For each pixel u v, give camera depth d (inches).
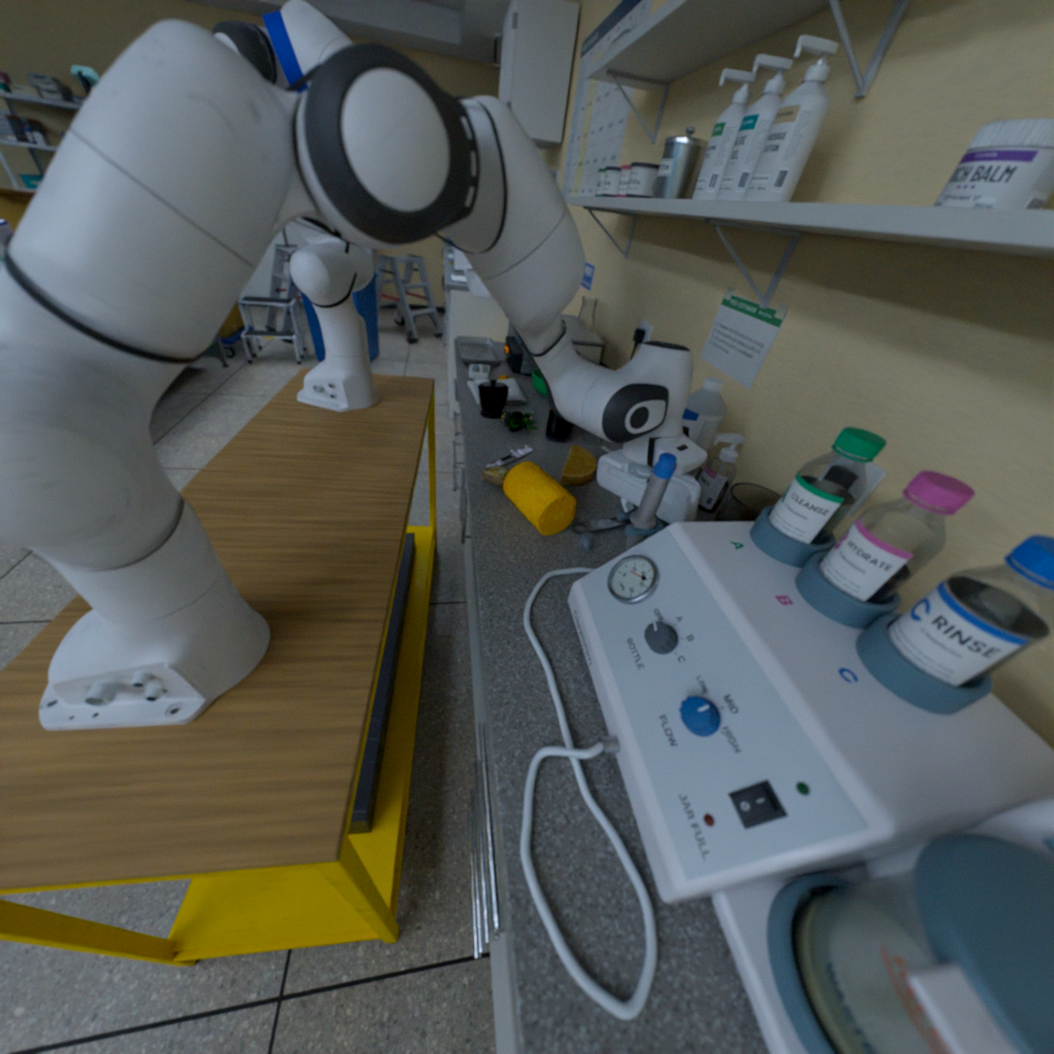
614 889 13.53
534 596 22.95
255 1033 30.53
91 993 31.11
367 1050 30.50
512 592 23.33
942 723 12.71
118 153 9.29
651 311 48.49
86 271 9.84
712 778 13.09
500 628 21.27
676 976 12.12
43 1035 29.42
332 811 15.91
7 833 14.35
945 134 20.21
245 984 32.30
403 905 36.87
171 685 17.51
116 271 10.03
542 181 13.77
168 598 15.53
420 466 95.60
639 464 28.04
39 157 162.41
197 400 108.87
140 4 142.76
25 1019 29.86
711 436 32.34
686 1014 11.56
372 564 26.43
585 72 70.06
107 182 9.40
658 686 15.79
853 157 24.71
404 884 37.99
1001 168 14.53
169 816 15.22
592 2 66.84
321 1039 30.65
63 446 9.52
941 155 20.37
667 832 13.04
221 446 92.67
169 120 9.36
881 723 12.47
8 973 31.41
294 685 19.63
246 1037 30.34
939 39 20.43
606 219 61.54
